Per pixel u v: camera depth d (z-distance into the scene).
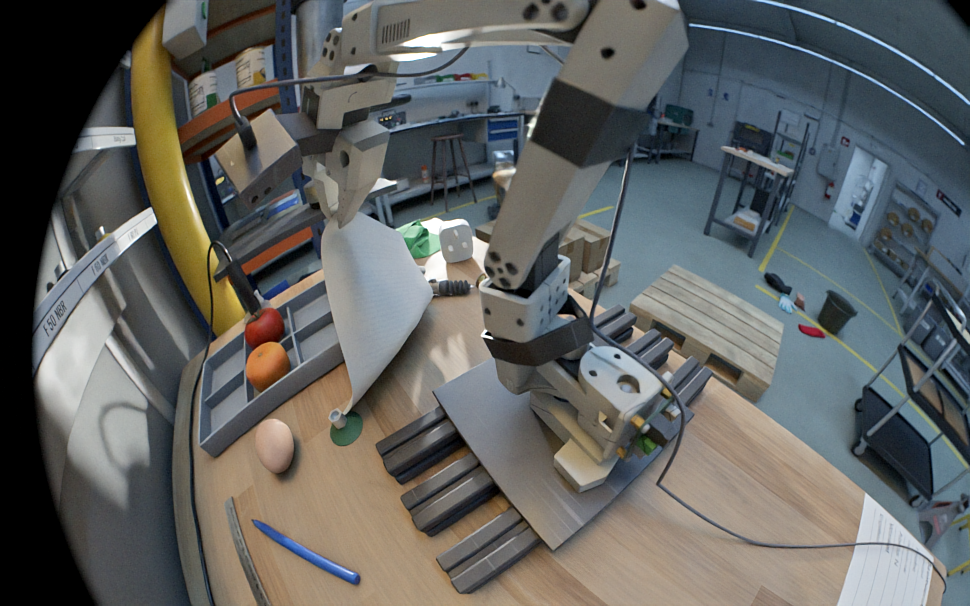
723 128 5.164
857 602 0.120
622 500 0.221
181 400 0.217
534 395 0.218
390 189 0.484
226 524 0.143
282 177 0.102
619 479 0.198
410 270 0.319
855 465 0.987
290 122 0.090
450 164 3.101
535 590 0.171
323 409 0.256
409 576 0.167
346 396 0.270
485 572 0.155
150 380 0.160
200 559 0.100
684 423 0.156
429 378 0.295
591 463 0.191
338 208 0.185
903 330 1.967
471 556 0.165
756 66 3.597
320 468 0.213
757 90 3.990
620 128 0.090
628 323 0.323
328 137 0.119
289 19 0.159
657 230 2.539
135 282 0.135
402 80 2.001
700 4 2.785
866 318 1.972
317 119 0.102
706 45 3.965
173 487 0.134
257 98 0.243
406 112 2.292
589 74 0.067
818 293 2.124
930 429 1.060
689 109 5.078
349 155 0.136
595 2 0.053
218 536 0.131
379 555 0.173
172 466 0.150
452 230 0.414
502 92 2.887
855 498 0.199
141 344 0.148
